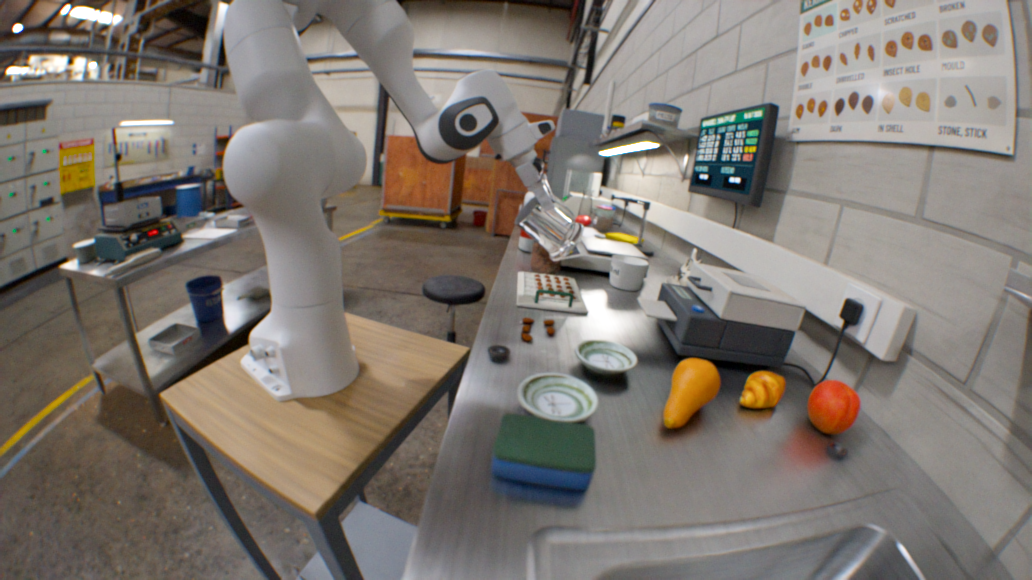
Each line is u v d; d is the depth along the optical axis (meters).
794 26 0.670
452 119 0.544
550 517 0.283
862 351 0.521
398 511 1.141
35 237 1.570
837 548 0.272
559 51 11.277
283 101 0.361
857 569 0.259
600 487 0.323
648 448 0.383
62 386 0.899
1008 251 0.229
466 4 10.440
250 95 0.325
